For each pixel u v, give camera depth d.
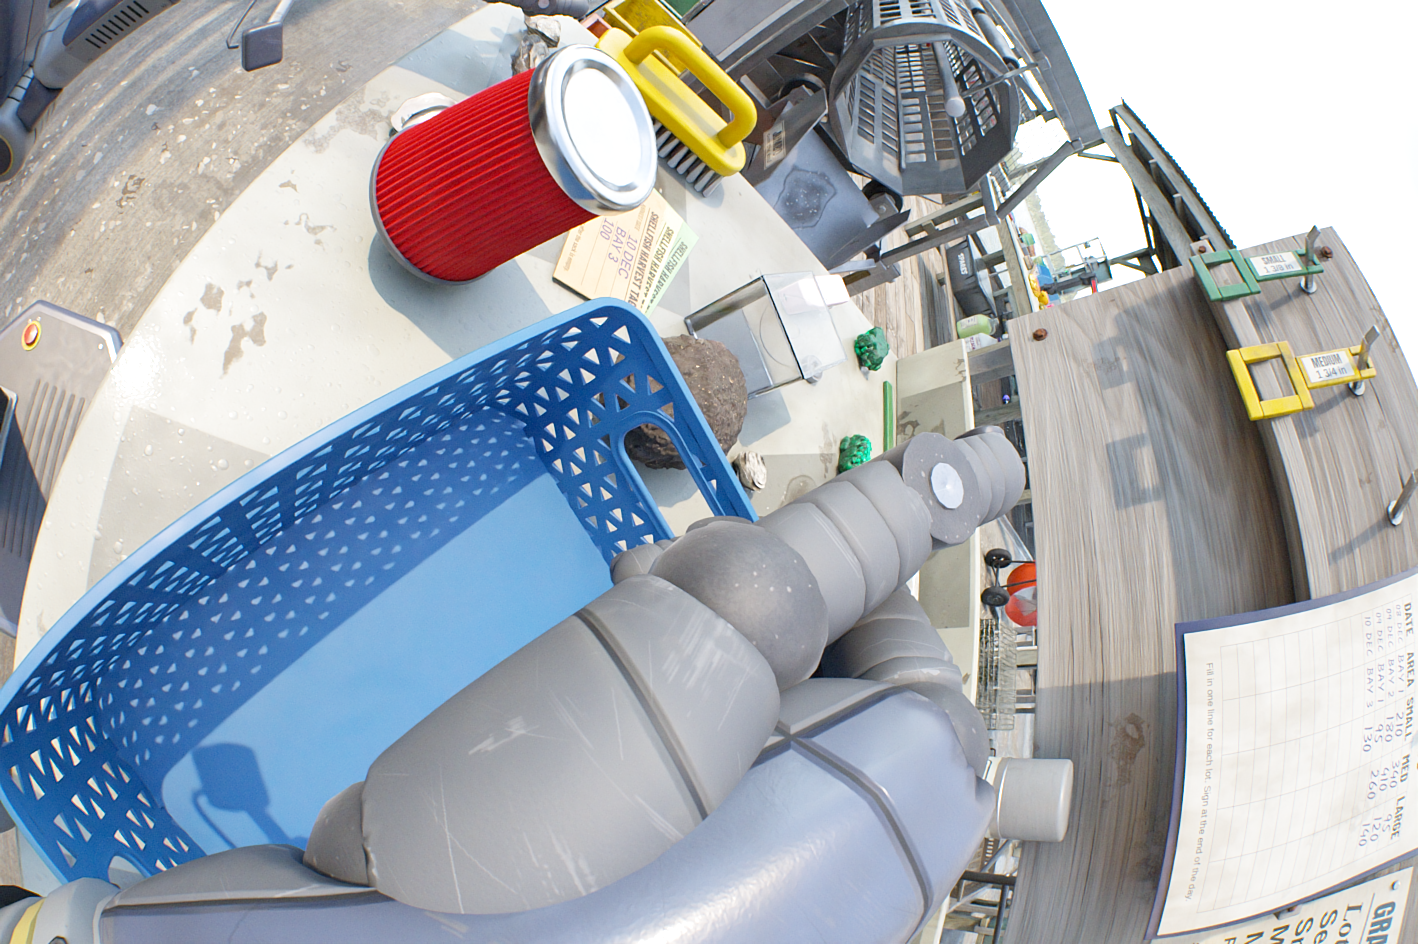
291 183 0.194
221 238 0.167
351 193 0.219
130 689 0.110
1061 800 0.269
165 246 0.637
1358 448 0.211
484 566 0.238
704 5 0.641
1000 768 0.318
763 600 0.051
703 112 0.397
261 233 0.183
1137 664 0.324
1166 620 0.321
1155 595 0.337
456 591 0.225
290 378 0.191
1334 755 0.130
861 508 0.062
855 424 0.553
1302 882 0.094
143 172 0.567
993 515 0.079
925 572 0.517
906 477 0.067
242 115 0.744
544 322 0.162
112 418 0.126
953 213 3.632
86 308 0.498
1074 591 0.393
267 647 0.160
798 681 0.053
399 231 0.197
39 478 0.316
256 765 0.142
